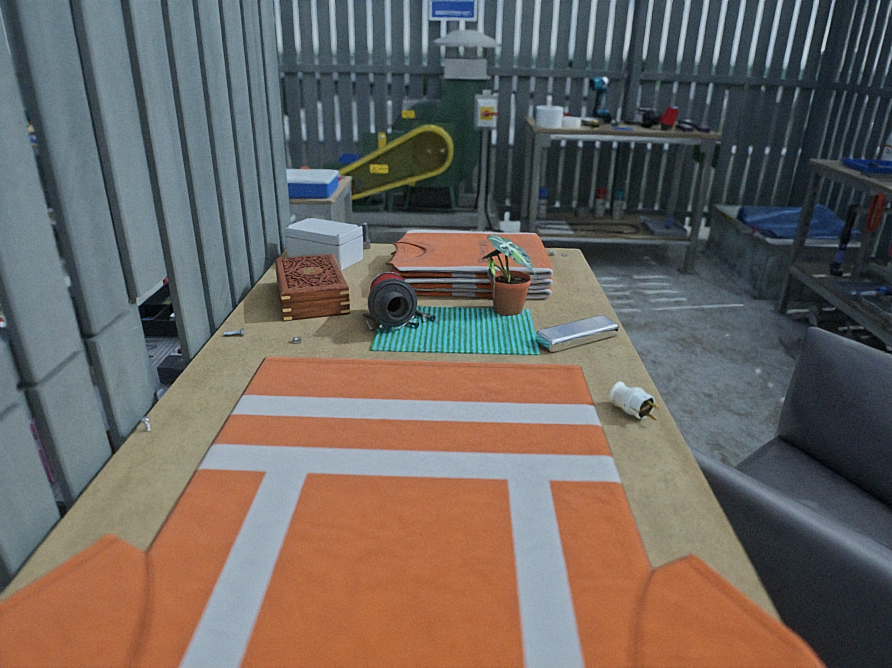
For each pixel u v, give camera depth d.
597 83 3.610
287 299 1.133
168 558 0.613
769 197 4.289
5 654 0.505
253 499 0.698
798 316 3.120
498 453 0.787
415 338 1.089
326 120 4.135
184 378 0.951
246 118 1.268
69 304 0.697
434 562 0.619
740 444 2.162
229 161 1.183
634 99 3.945
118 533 0.648
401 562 0.618
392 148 3.324
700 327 3.062
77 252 0.709
